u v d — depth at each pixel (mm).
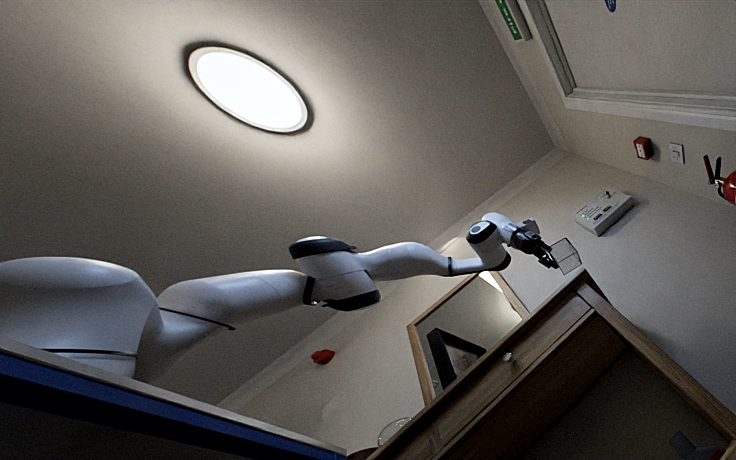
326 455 419
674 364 511
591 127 1523
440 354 703
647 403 812
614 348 831
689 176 1216
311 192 1295
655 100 1052
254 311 542
